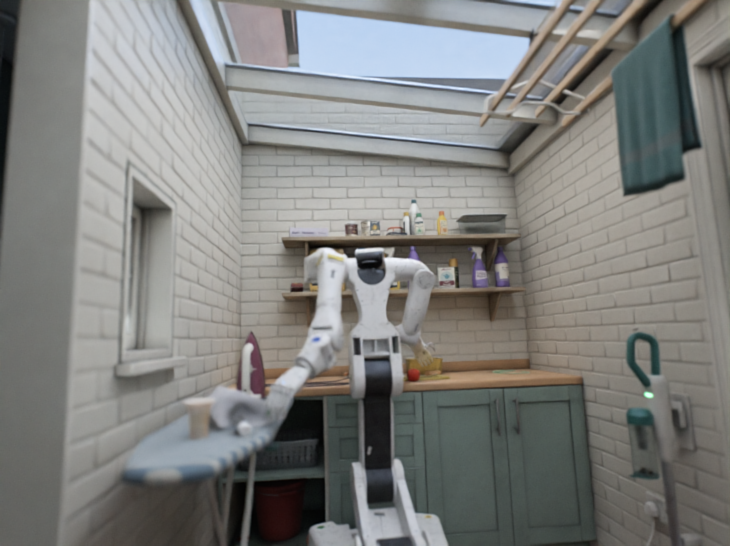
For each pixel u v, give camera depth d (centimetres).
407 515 161.4
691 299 156.6
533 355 278.0
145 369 119.0
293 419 265.4
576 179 226.1
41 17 100.2
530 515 213.1
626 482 192.6
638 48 134.8
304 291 278.4
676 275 162.6
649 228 175.9
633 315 186.1
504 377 229.9
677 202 161.6
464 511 210.9
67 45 99.8
